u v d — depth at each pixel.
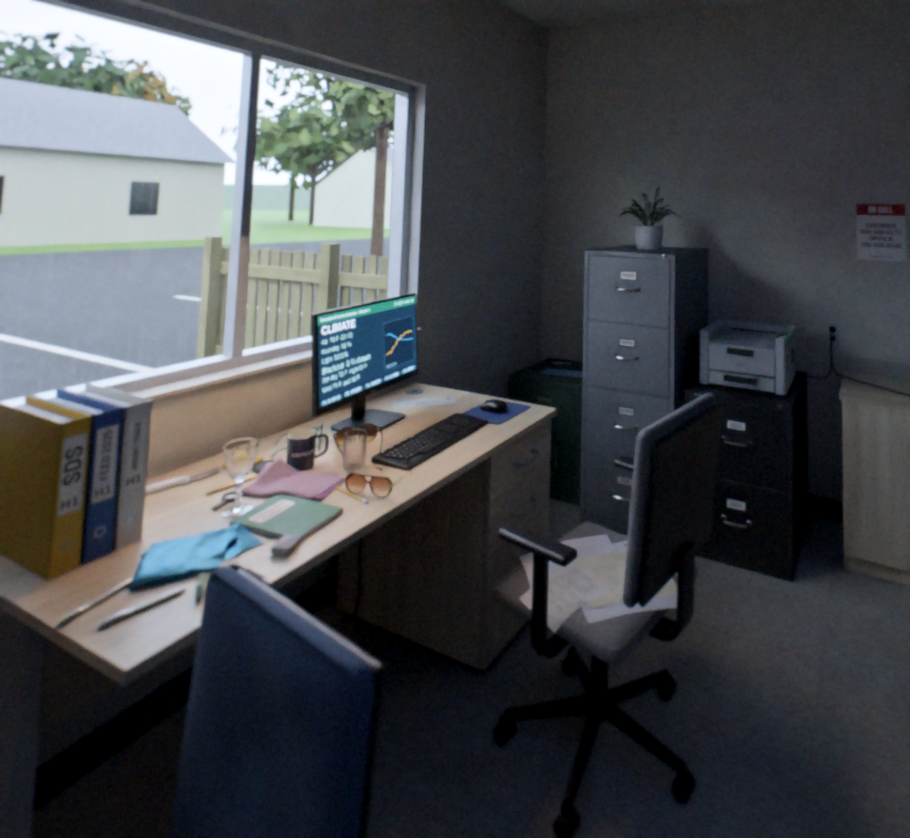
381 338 2.203
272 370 2.083
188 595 1.180
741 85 3.328
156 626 1.092
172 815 0.961
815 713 1.812
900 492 2.461
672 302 2.763
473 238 3.140
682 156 3.443
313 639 0.853
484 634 1.924
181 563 1.249
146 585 1.208
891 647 2.096
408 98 2.807
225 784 0.888
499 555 1.998
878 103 3.022
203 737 0.934
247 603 0.944
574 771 1.513
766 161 3.237
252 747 0.873
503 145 3.409
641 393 2.793
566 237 3.725
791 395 2.662
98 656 1.020
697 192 3.388
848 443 2.558
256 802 0.846
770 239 3.196
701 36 3.450
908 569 2.428
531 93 3.698
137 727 1.684
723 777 1.601
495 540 1.979
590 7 3.458
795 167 3.170
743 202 3.273
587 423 2.898
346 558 2.194
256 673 0.891
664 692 1.842
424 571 2.041
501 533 1.569
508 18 3.476
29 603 1.147
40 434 1.270
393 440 1.982
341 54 2.376
